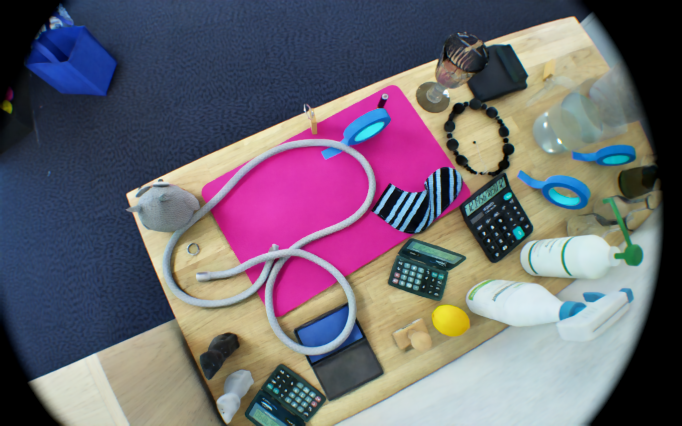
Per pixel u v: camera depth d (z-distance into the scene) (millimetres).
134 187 1392
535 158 591
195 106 1466
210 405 501
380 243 547
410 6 1615
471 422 356
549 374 361
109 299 1310
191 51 1511
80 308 1295
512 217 548
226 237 536
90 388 308
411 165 571
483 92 591
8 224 1330
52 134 1412
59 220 1350
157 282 1333
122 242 1351
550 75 597
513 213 551
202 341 511
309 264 535
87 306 1299
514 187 579
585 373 319
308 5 1584
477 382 432
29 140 1402
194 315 517
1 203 1343
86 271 1322
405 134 580
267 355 513
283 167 559
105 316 1297
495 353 481
